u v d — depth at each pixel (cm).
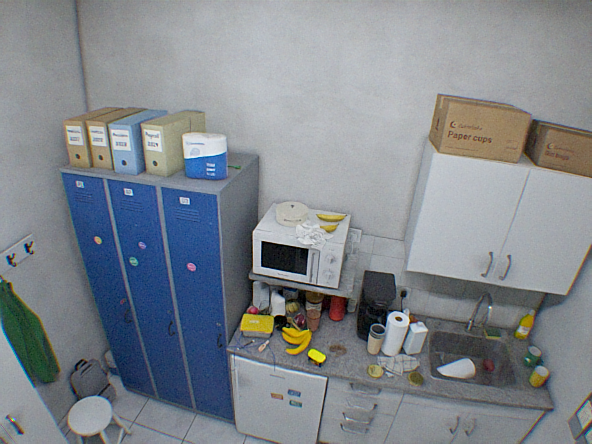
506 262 164.4
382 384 178.0
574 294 168.5
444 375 182.5
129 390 257.5
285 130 191.9
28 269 186.4
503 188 149.2
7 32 145.8
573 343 160.2
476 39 150.1
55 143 193.2
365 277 204.8
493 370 201.8
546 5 135.3
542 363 185.9
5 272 170.6
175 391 238.0
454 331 212.5
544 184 143.7
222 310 187.7
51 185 195.8
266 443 231.1
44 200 192.2
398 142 180.9
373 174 191.8
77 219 183.8
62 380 220.9
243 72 182.4
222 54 180.4
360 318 215.1
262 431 225.2
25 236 181.8
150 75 194.4
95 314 251.5
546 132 137.9
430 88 165.2
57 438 160.0
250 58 178.3
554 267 159.3
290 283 189.1
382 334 186.6
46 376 189.1
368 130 181.7
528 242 157.2
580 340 154.9
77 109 205.1
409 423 194.6
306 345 193.2
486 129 141.4
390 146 182.8
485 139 143.3
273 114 189.3
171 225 169.4
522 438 182.1
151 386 243.3
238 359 194.7
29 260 186.5
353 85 173.2
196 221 164.3
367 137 183.5
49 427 154.3
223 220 164.6
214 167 161.7
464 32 150.1
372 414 197.5
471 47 152.3
